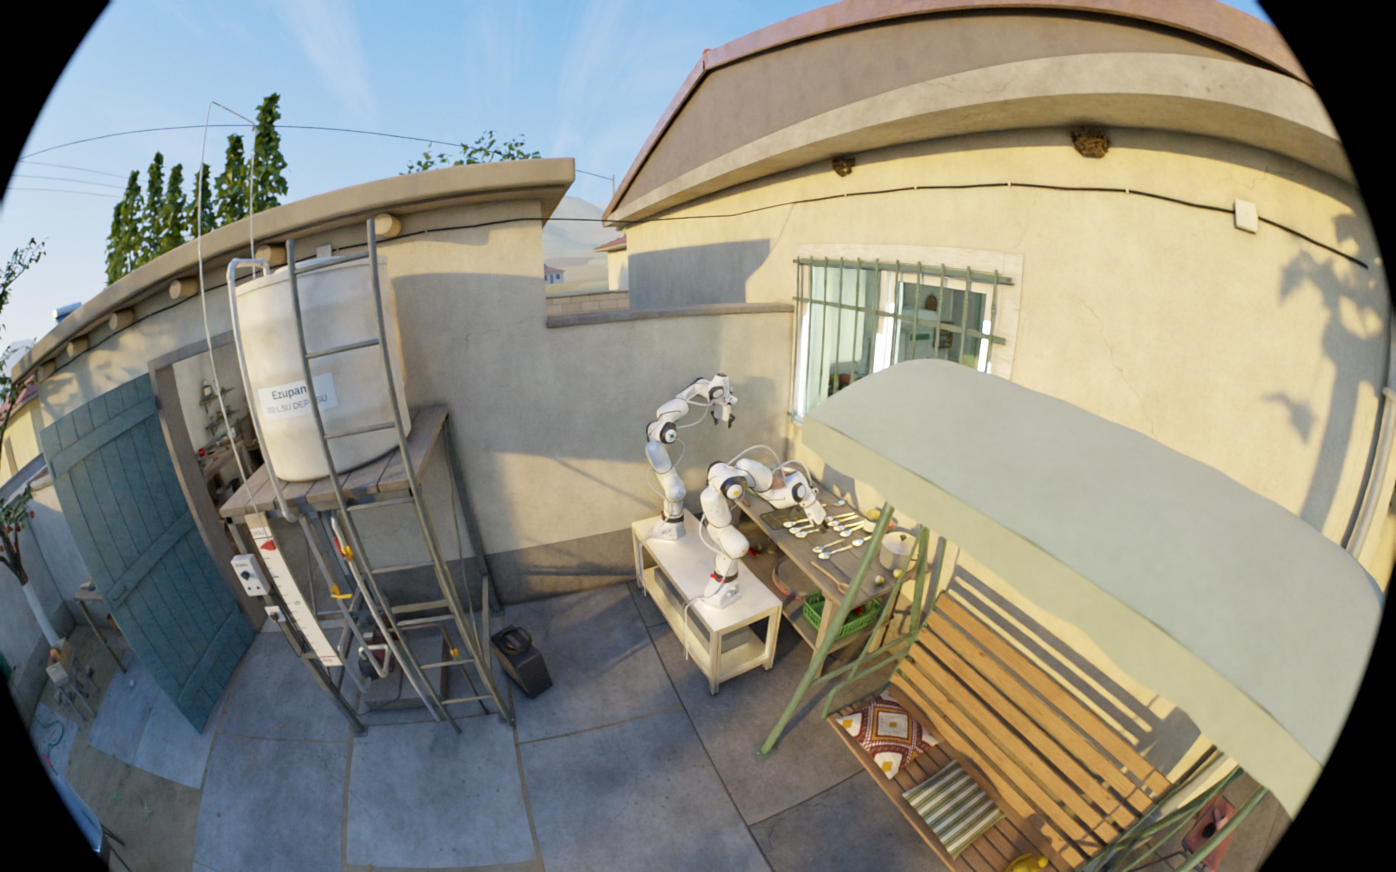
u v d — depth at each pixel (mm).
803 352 2788
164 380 1425
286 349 1142
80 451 669
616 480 2770
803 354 2792
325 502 1280
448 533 2473
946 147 1426
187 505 1600
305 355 1071
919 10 973
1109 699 963
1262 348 437
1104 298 990
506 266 2104
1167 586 364
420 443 1683
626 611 2781
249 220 1233
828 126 1693
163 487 1385
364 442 1445
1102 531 511
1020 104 871
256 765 1160
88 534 675
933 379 1118
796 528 2348
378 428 1248
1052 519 584
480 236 1996
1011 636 1494
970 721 1245
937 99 1122
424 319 2033
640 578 2908
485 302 2129
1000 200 1281
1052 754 888
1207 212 511
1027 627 1415
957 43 960
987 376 1125
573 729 1919
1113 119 666
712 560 2435
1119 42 424
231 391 3955
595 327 2396
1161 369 830
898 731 1353
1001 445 787
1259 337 442
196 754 963
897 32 1167
